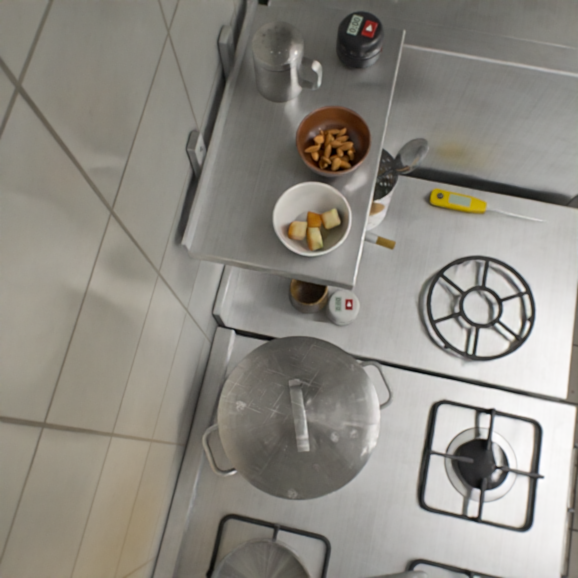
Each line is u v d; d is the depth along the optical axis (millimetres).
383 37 857
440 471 1200
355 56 863
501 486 1187
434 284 1254
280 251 819
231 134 867
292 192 804
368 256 1298
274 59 794
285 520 1181
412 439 1217
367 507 1185
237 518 1168
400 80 1056
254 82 888
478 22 979
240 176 849
